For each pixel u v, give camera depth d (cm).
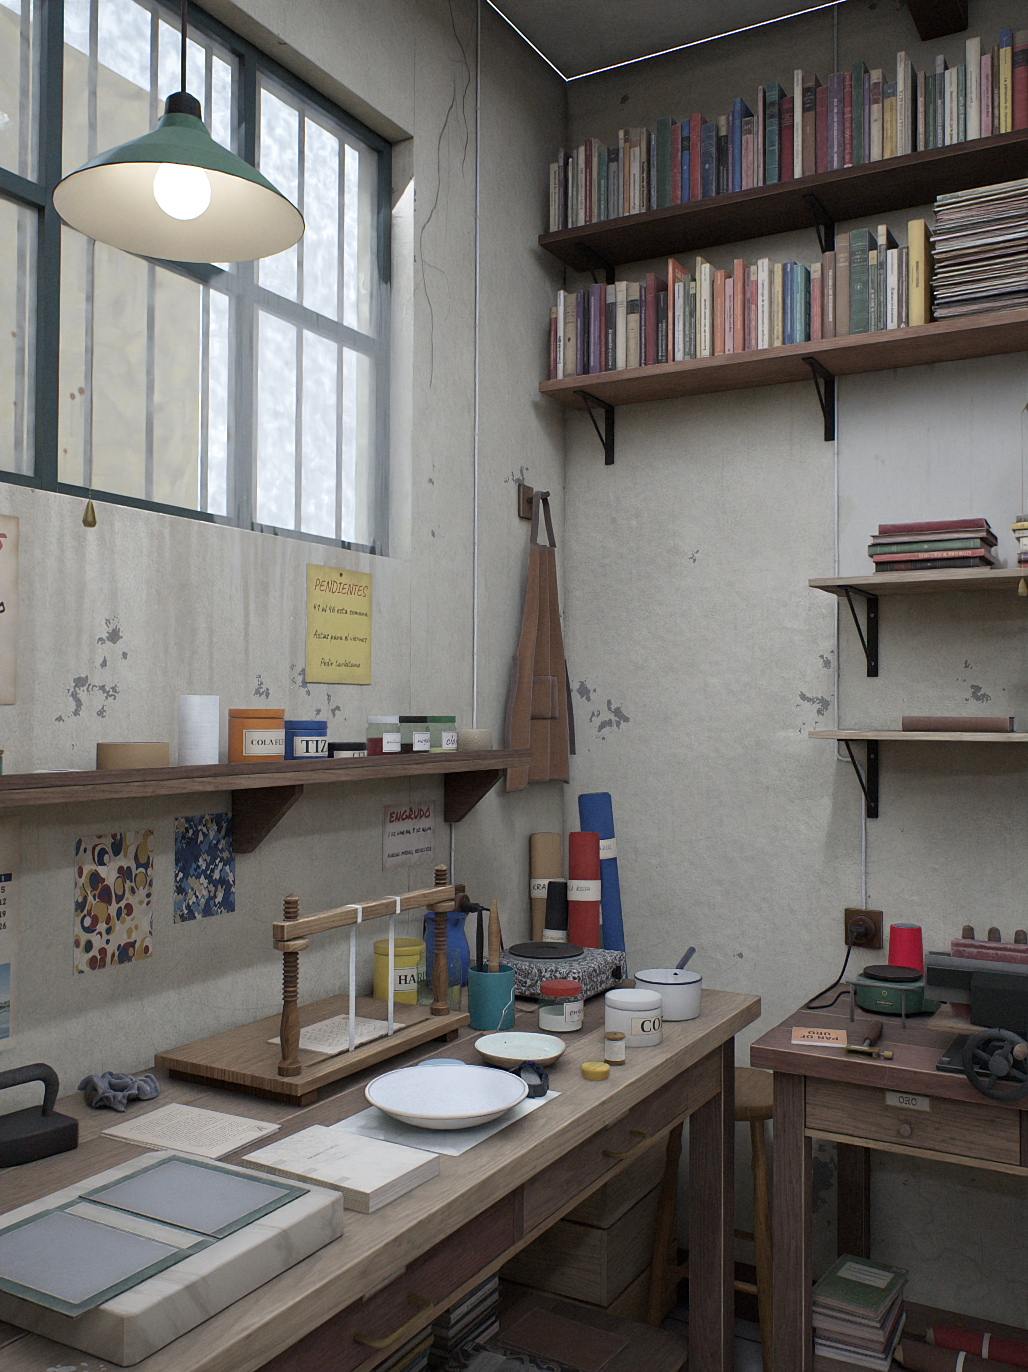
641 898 308.1
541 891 296.7
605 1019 209.6
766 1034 236.4
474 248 281.8
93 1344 106.2
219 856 206.5
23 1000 171.9
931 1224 271.0
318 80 237.1
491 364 288.3
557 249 303.5
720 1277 235.3
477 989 215.4
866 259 263.1
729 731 297.3
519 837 298.8
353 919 187.1
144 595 192.3
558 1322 248.2
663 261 309.0
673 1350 238.8
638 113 313.4
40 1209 126.3
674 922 303.4
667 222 286.4
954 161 254.0
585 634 317.7
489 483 287.1
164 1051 186.6
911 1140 218.8
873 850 279.3
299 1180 141.9
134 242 146.3
